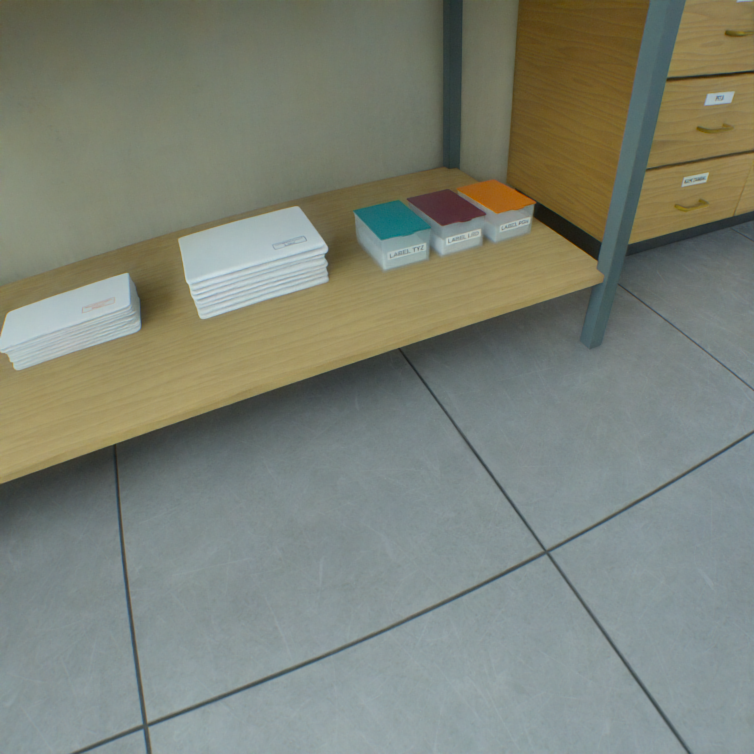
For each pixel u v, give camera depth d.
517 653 0.622
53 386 0.772
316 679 0.610
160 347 0.828
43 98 0.886
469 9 1.116
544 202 1.361
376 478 0.838
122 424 0.703
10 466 0.652
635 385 0.961
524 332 1.092
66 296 0.862
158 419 0.708
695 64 0.918
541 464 0.840
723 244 1.360
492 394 0.963
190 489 0.835
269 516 0.793
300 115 1.135
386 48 1.108
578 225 1.266
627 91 0.961
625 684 0.579
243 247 0.892
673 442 0.854
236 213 1.227
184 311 0.900
